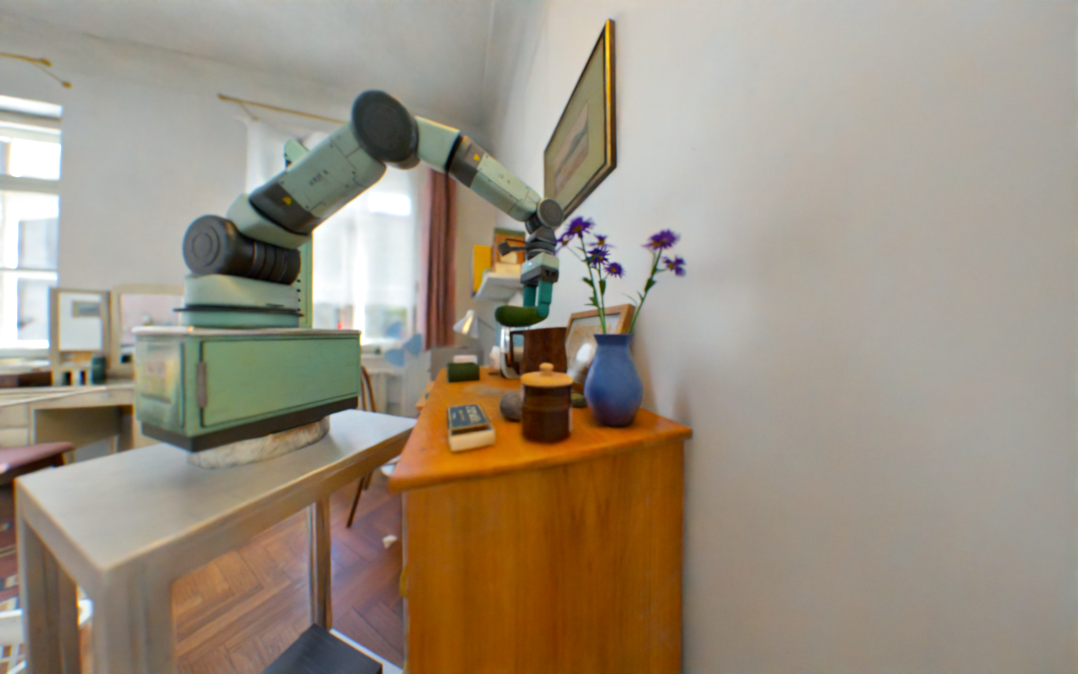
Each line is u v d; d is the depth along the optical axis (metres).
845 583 0.249
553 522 0.336
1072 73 0.150
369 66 1.855
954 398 0.193
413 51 1.757
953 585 0.191
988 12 0.176
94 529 0.263
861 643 0.237
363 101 0.375
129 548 0.242
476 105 2.192
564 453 0.325
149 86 1.796
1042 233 0.161
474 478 0.289
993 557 0.176
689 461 0.428
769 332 0.317
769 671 0.310
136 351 0.389
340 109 2.161
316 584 0.701
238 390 0.380
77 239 1.685
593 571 0.357
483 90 2.048
